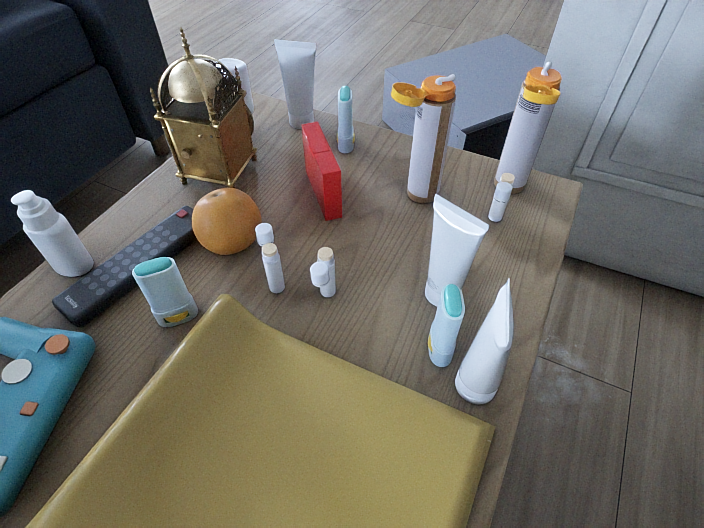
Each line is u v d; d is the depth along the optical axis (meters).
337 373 0.403
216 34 1.802
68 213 1.156
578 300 0.976
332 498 0.340
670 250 0.928
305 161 0.580
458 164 0.605
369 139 0.642
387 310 0.457
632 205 0.895
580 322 0.941
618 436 0.792
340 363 0.409
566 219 0.538
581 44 0.740
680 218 0.872
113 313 0.457
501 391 0.402
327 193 0.508
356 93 1.515
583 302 0.973
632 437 0.791
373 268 0.492
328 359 0.411
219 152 0.529
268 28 1.833
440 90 0.449
